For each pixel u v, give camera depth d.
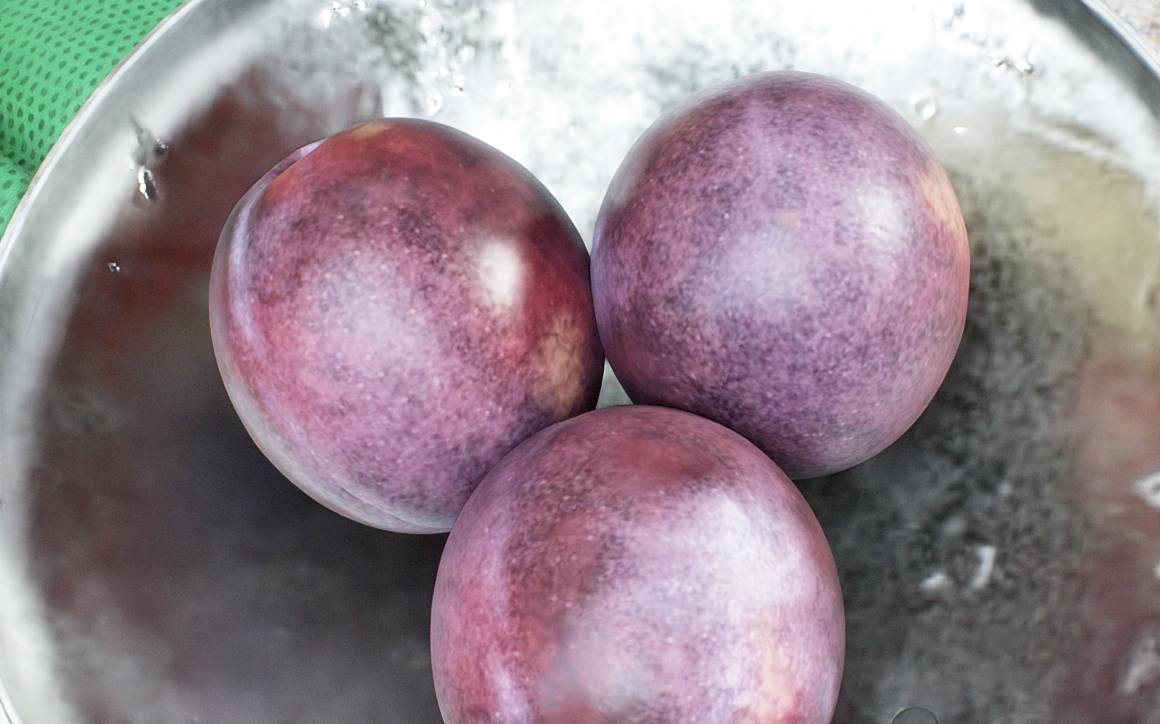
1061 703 0.368
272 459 0.379
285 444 0.372
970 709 0.374
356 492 0.372
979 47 0.410
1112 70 0.400
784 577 0.347
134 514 0.393
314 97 0.418
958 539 0.389
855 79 0.416
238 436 0.403
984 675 0.376
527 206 0.374
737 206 0.357
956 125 0.410
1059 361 0.395
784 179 0.358
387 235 0.362
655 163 0.368
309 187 0.367
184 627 0.386
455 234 0.364
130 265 0.406
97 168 0.406
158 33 0.406
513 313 0.366
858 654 0.385
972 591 0.384
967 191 0.408
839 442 0.369
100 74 0.434
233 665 0.385
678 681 0.338
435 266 0.362
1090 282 0.396
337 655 0.389
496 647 0.344
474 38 0.422
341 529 0.399
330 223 0.363
